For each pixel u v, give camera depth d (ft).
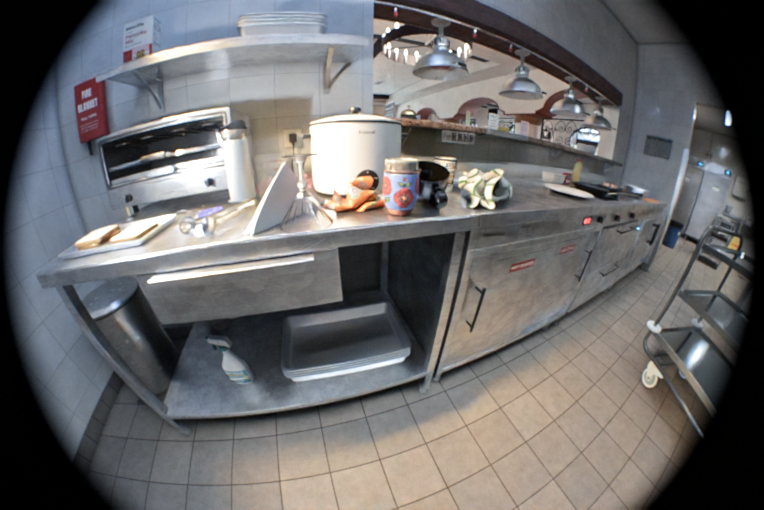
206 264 1.306
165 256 1.181
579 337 3.866
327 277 1.661
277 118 2.893
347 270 4.376
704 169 7.331
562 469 1.783
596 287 4.026
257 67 2.471
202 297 1.404
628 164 6.178
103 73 1.169
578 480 1.574
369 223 1.577
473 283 2.362
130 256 1.090
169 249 1.194
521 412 2.699
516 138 3.724
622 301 4.705
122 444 1.630
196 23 1.849
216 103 2.500
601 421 2.197
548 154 4.744
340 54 2.455
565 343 3.790
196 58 1.770
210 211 1.847
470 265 2.202
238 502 1.565
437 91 29.565
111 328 1.928
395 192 1.603
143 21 1.250
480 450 2.293
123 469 1.332
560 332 4.082
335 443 2.468
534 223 2.281
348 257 4.260
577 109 4.316
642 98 4.791
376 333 3.382
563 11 3.075
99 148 1.393
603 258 3.506
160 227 1.476
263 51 2.056
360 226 1.549
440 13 2.787
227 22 2.010
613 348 3.403
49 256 1.527
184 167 1.896
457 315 2.500
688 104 3.212
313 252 1.542
